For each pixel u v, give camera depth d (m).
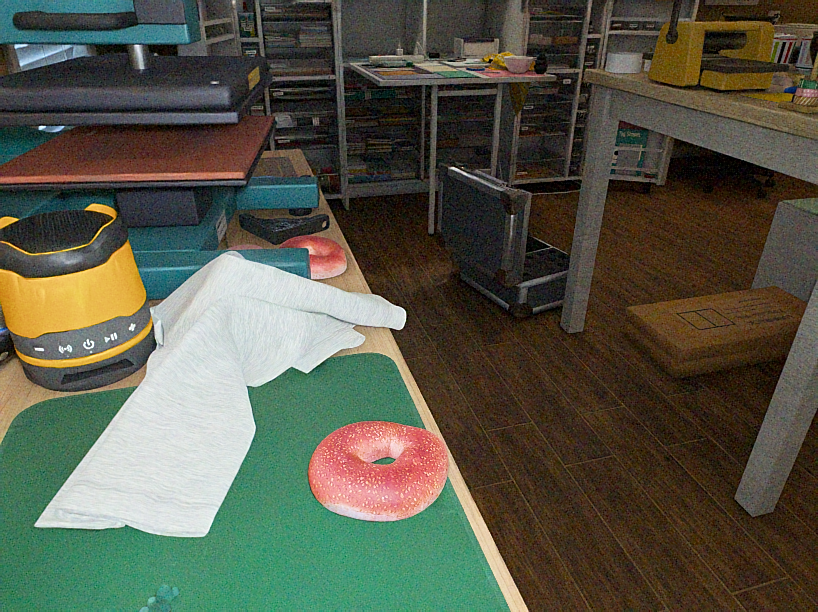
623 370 1.935
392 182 3.524
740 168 3.746
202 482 0.395
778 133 1.217
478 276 2.396
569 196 3.584
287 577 0.338
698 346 1.853
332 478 0.372
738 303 2.112
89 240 0.457
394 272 2.593
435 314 2.259
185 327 0.519
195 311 0.513
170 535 0.362
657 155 3.599
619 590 1.222
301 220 0.811
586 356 2.007
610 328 2.177
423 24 3.157
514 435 1.646
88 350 0.477
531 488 1.471
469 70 2.860
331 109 3.258
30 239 0.444
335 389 0.497
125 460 0.395
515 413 1.732
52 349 0.468
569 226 3.124
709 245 2.905
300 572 0.341
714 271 2.633
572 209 3.370
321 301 0.543
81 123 0.538
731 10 4.029
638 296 2.409
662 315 2.029
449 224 2.340
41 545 0.355
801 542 1.333
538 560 1.284
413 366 1.944
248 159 0.618
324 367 0.526
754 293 2.185
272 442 0.438
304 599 0.325
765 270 2.340
